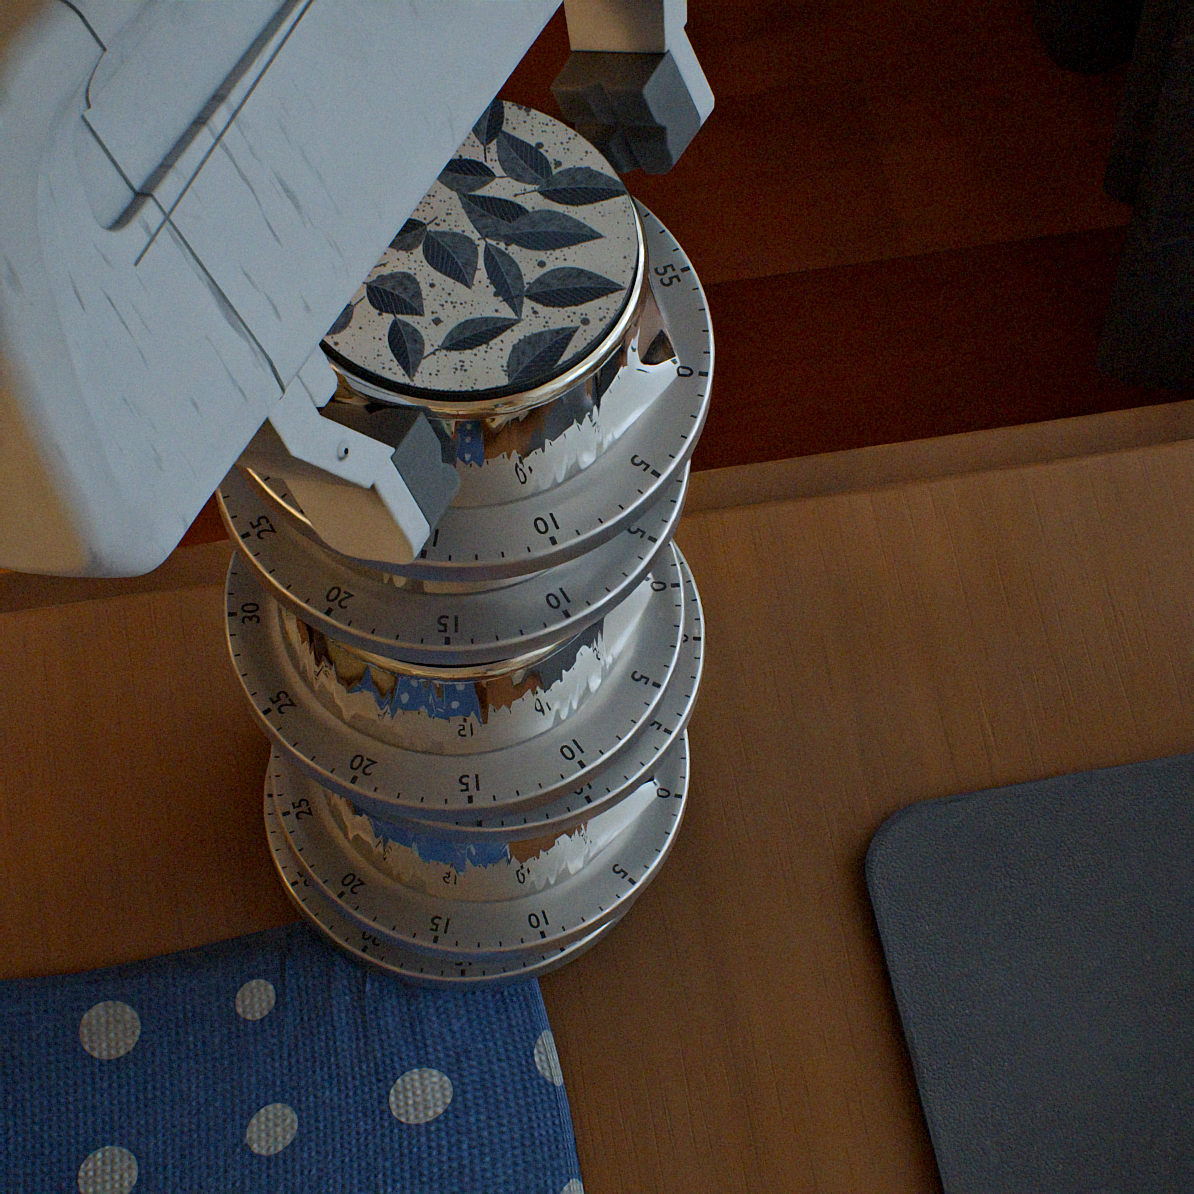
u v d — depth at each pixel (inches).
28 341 16.82
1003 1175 26.19
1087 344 63.99
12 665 28.23
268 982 26.92
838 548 28.77
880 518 28.90
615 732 23.31
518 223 20.71
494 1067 26.63
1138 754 27.93
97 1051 26.65
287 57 18.35
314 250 18.66
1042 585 28.63
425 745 23.09
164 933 27.17
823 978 27.03
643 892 27.36
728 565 28.69
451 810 23.05
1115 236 65.08
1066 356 63.87
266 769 27.82
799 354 63.85
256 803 27.68
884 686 28.19
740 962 27.09
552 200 20.79
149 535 17.86
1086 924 27.13
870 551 28.76
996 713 28.09
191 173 17.86
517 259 20.59
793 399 63.41
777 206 65.34
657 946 27.15
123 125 17.57
